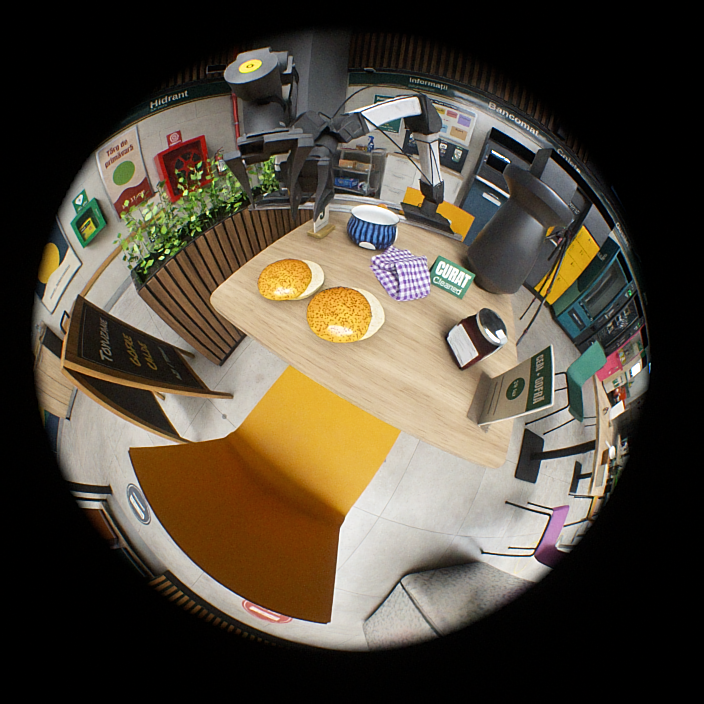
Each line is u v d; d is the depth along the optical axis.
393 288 0.360
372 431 0.482
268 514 0.251
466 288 0.351
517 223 0.222
